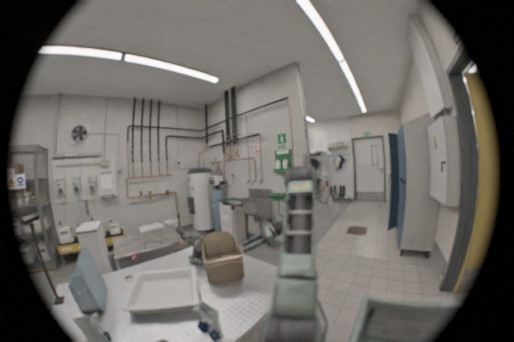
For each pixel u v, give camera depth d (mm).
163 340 355
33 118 1204
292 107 2265
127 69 1737
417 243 1436
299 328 228
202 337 410
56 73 1091
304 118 2214
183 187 3562
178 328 437
